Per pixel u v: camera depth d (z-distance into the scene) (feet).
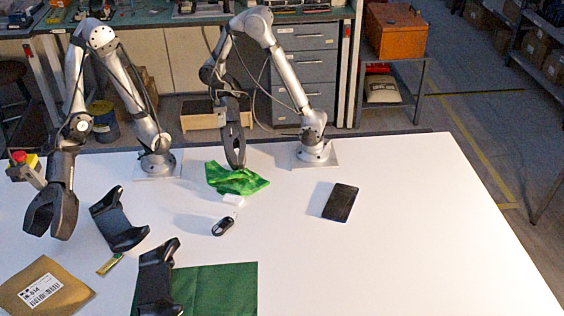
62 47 10.639
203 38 10.788
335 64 9.347
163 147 4.434
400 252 3.818
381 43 9.123
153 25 8.496
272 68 9.287
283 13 8.700
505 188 8.718
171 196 4.403
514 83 11.827
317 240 3.937
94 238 4.000
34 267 3.658
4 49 10.553
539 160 9.358
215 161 4.805
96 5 9.280
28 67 10.866
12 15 8.536
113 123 9.929
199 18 8.630
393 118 10.655
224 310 3.414
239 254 3.832
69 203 3.725
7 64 9.728
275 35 8.867
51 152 3.805
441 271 3.659
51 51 8.704
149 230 3.846
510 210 8.262
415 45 9.209
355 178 4.560
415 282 3.582
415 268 3.687
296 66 9.304
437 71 12.402
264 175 4.621
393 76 11.197
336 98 10.501
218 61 4.379
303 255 3.812
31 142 7.346
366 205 4.260
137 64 11.047
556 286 6.981
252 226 4.078
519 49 12.891
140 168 4.697
